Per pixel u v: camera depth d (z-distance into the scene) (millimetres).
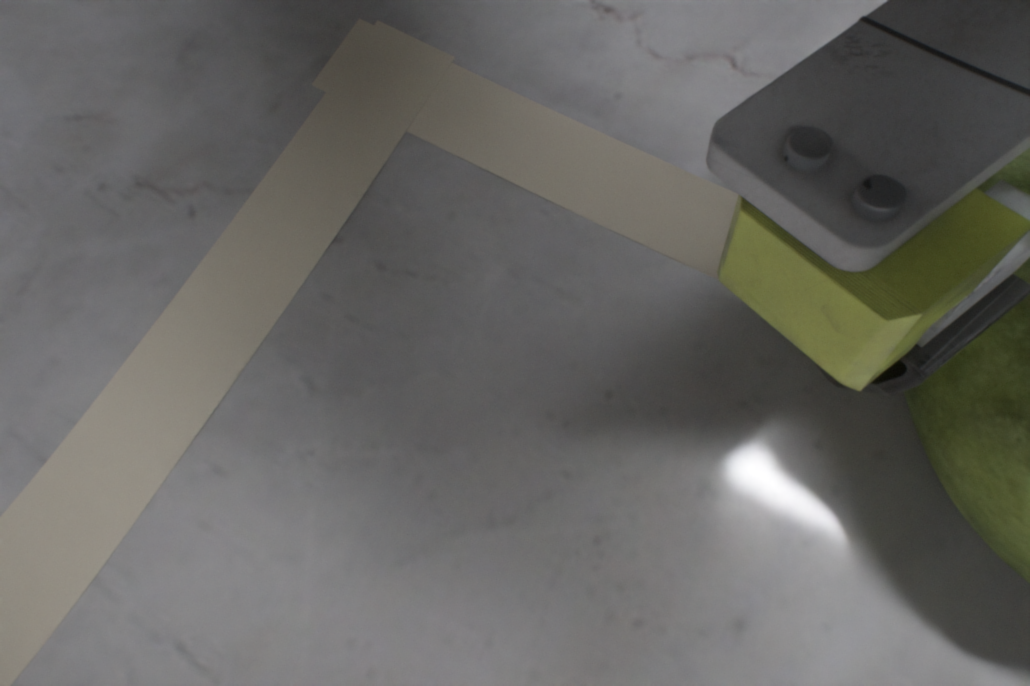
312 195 213
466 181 216
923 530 187
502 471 189
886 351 95
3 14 229
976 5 102
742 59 231
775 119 96
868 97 97
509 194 215
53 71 224
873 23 103
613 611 179
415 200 214
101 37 228
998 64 97
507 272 207
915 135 93
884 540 186
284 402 194
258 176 215
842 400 197
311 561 182
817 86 98
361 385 196
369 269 206
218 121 220
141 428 191
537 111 224
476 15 234
